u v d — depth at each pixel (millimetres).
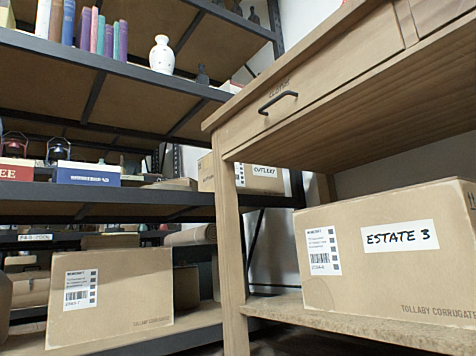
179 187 1198
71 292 996
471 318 534
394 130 907
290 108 785
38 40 983
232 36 1734
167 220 1679
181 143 1860
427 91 682
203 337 1045
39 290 2100
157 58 1312
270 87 873
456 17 482
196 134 1839
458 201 565
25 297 2047
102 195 974
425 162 1117
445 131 950
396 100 714
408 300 621
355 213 735
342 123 823
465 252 549
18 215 1298
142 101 1409
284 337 1202
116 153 3433
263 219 1872
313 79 726
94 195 960
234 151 1002
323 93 697
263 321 1201
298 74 771
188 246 1844
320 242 812
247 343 937
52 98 1324
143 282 1122
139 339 961
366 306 692
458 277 555
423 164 1123
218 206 1049
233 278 967
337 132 886
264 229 1856
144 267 1138
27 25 1519
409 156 1167
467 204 562
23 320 2132
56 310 962
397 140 999
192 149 2820
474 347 451
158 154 3422
